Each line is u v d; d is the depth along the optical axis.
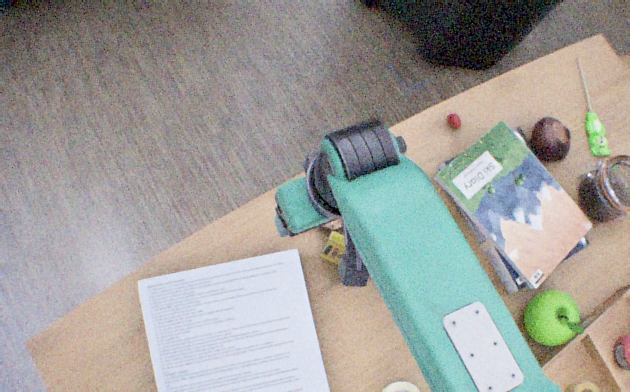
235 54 1.543
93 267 1.356
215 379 0.653
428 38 1.576
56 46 1.413
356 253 0.496
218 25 1.546
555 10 1.868
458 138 0.818
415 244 0.388
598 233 0.852
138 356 0.664
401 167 0.419
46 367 0.630
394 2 1.614
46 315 1.304
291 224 0.523
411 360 0.747
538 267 0.761
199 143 1.477
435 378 0.370
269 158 1.517
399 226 0.393
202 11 1.541
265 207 0.734
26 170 1.342
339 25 1.639
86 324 0.653
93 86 1.425
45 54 1.401
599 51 0.926
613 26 1.933
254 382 0.664
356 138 0.414
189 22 1.526
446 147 0.811
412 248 0.387
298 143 1.544
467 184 0.755
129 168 1.419
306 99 1.571
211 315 0.665
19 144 1.346
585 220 0.793
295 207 0.521
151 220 1.413
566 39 1.852
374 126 0.422
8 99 1.354
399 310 0.385
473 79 1.717
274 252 0.727
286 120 1.547
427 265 0.383
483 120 0.834
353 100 1.605
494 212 0.758
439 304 0.373
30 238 1.321
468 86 1.707
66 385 0.634
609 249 0.852
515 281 0.762
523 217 0.768
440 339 0.363
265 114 1.535
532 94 0.867
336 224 0.719
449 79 1.695
